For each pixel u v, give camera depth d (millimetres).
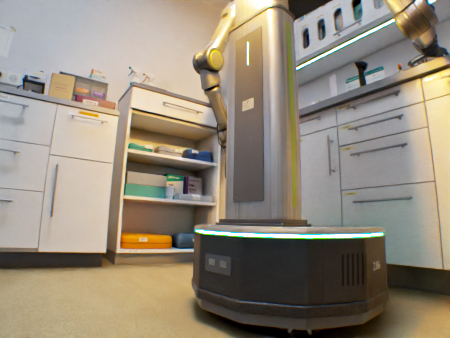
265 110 815
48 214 1320
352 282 623
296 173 786
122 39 2132
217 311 696
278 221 718
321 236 634
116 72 2069
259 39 875
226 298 665
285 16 874
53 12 1852
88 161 1472
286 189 750
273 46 834
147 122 1950
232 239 686
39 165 1329
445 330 649
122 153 1728
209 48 1141
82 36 1953
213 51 1150
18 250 1235
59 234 1335
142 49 2220
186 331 656
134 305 841
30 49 1738
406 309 820
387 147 1155
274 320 613
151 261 1712
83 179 1443
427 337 609
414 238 1047
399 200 1118
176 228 2156
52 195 1344
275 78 812
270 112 800
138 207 2013
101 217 1467
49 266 1340
